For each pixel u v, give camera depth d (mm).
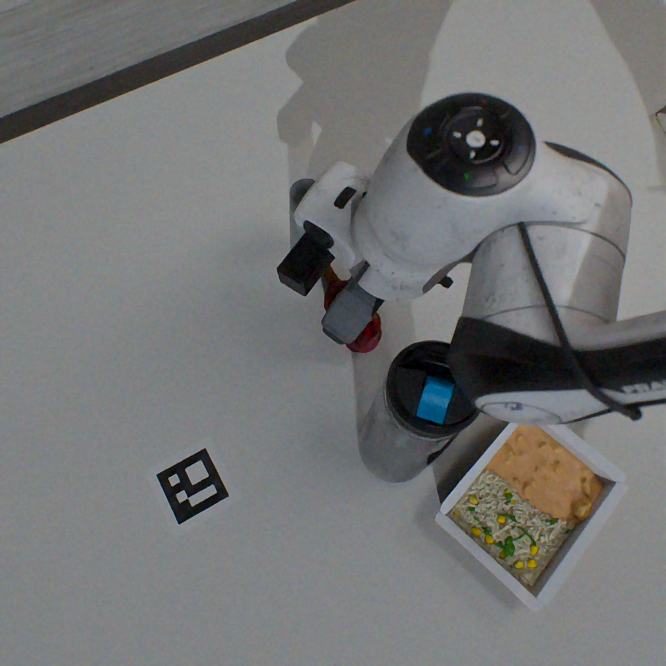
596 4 956
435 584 597
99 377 678
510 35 922
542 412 355
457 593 594
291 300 724
